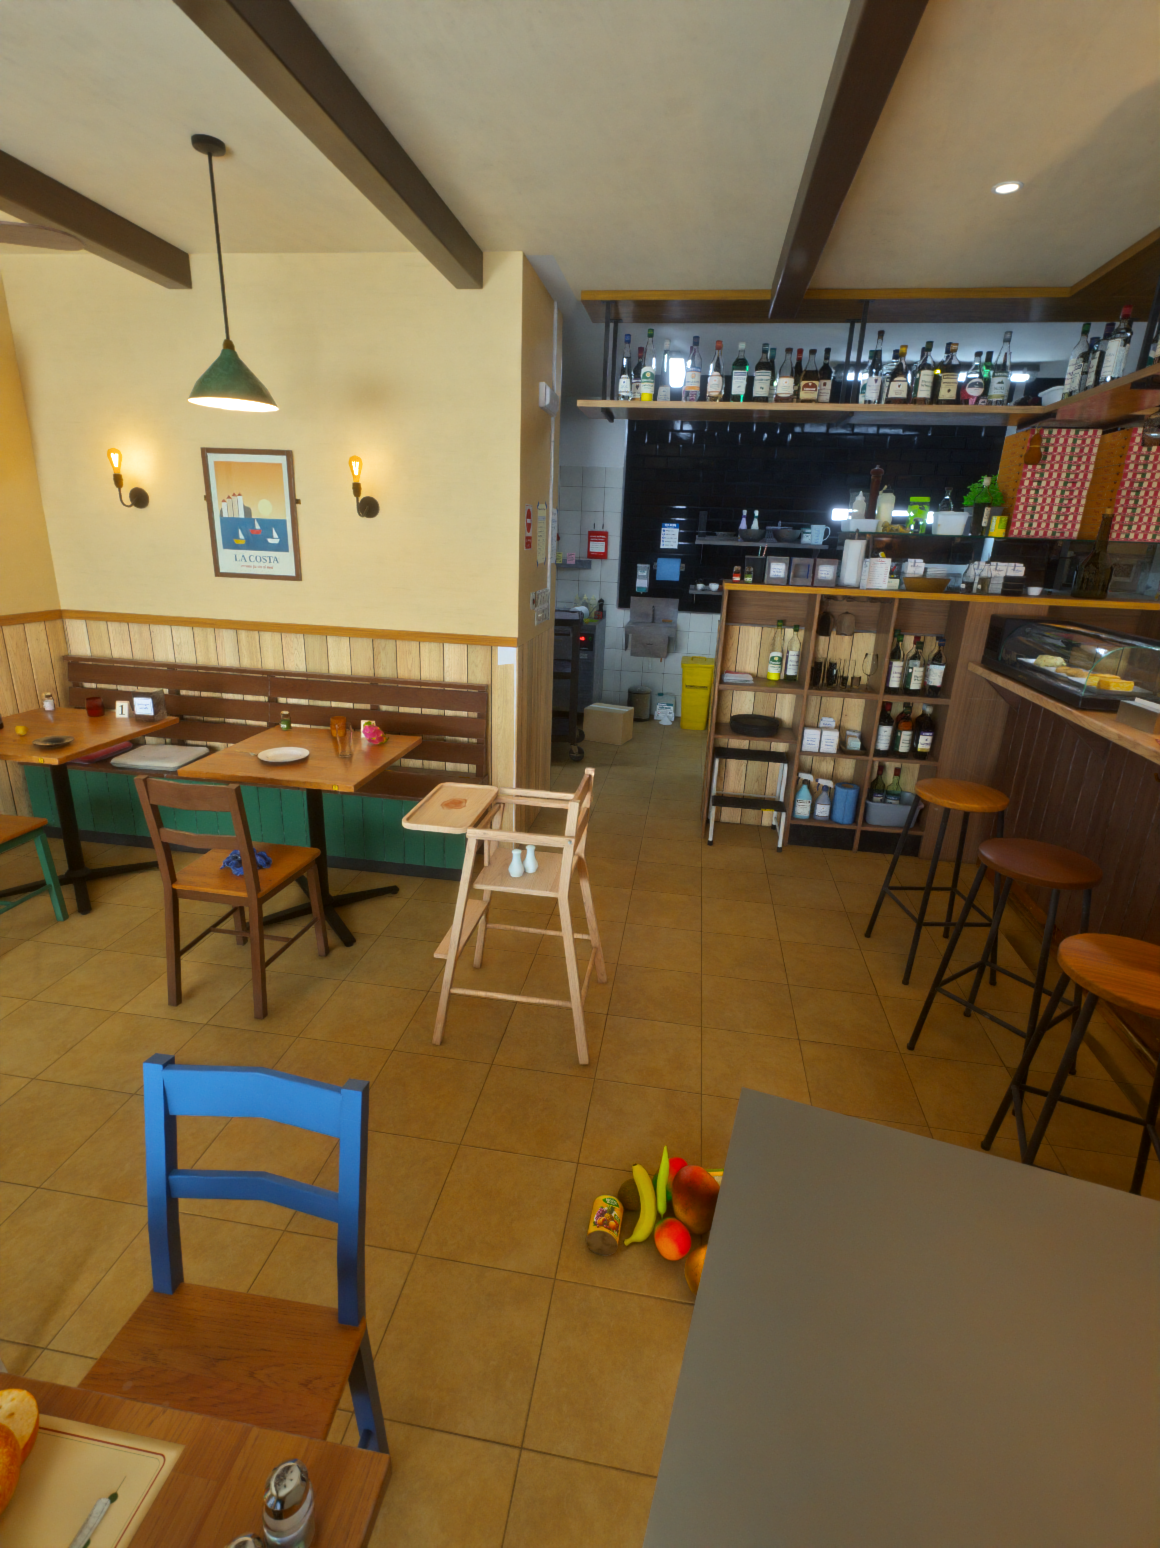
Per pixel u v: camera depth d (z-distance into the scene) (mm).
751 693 4259
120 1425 783
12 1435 734
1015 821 3596
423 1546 1269
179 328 3428
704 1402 414
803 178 2314
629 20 1701
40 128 2301
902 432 6118
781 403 3586
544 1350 1573
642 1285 1716
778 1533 361
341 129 1945
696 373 3648
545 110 2074
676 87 1945
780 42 1755
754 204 2601
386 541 3571
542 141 2239
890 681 3872
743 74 1880
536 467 3699
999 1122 2091
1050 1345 451
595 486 6609
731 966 3001
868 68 1606
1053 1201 550
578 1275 1733
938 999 2841
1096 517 3856
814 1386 424
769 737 4052
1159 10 1615
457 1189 1943
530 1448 1407
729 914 3414
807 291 3436
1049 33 1695
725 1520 365
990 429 6015
